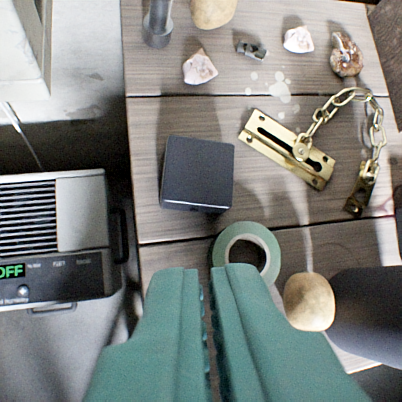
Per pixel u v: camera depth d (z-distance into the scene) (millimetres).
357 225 334
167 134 315
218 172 284
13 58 106
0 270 509
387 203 349
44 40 126
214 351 276
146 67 329
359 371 1130
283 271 306
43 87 125
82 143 808
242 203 314
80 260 540
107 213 571
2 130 679
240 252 302
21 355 929
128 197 1114
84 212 561
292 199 326
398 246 339
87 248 550
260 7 380
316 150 343
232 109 337
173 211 298
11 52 103
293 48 364
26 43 101
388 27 380
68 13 407
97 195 573
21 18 94
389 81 385
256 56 353
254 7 378
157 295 63
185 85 333
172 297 61
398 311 208
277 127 340
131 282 1049
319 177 333
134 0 346
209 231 301
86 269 539
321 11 400
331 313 259
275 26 377
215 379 270
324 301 257
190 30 351
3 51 101
